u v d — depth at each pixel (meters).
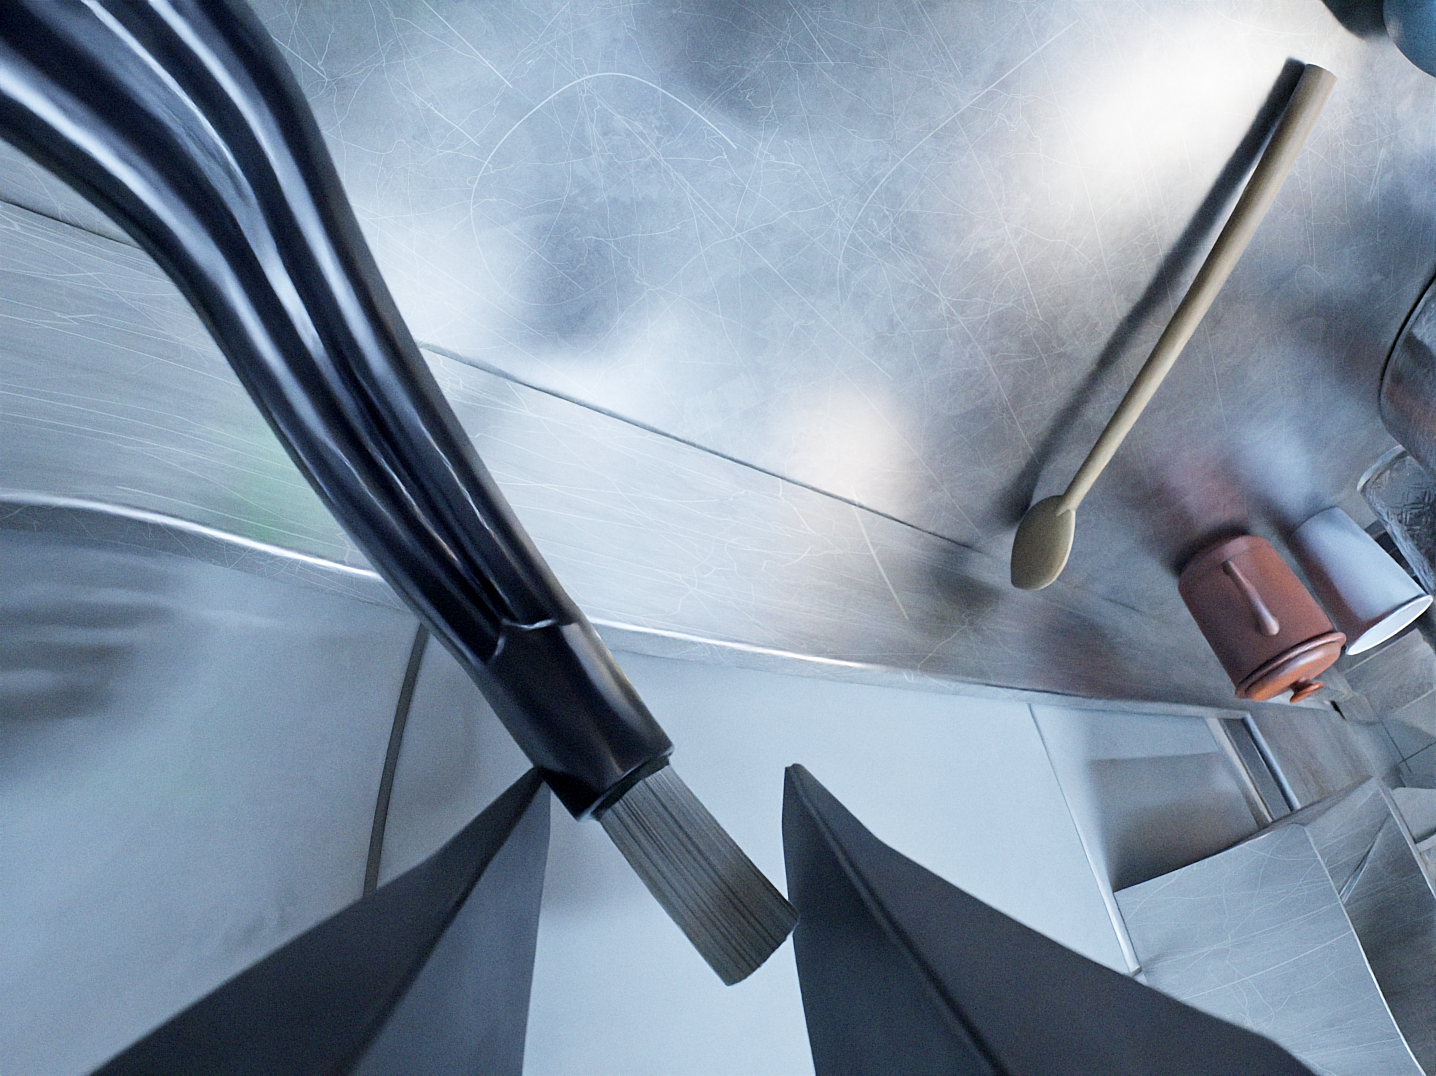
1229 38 0.154
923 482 0.297
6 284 0.098
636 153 0.153
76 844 0.075
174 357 0.111
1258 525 0.432
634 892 0.141
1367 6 0.144
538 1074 0.098
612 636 0.167
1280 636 0.365
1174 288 0.236
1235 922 0.215
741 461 0.257
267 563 0.111
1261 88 0.170
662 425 0.232
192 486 0.101
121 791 0.080
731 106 0.150
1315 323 0.270
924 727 0.259
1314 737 0.780
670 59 0.136
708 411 0.232
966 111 0.165
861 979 0.052
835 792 0.205
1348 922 0.180
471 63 0.121
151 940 0.074
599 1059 0.108
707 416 0.234
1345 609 0.406
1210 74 0.164
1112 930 0.246
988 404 0.265
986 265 0.210
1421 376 0.278
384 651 0.136
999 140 0.174
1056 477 0.320
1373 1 0.143
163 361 0.108
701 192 0.167
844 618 0.234
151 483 0.094
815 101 0.154
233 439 0.114
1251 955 0.204
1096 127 0.175
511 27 0.117
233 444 0.113
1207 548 0.433
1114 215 0.203
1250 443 0.340
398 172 0.135
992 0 0.140
